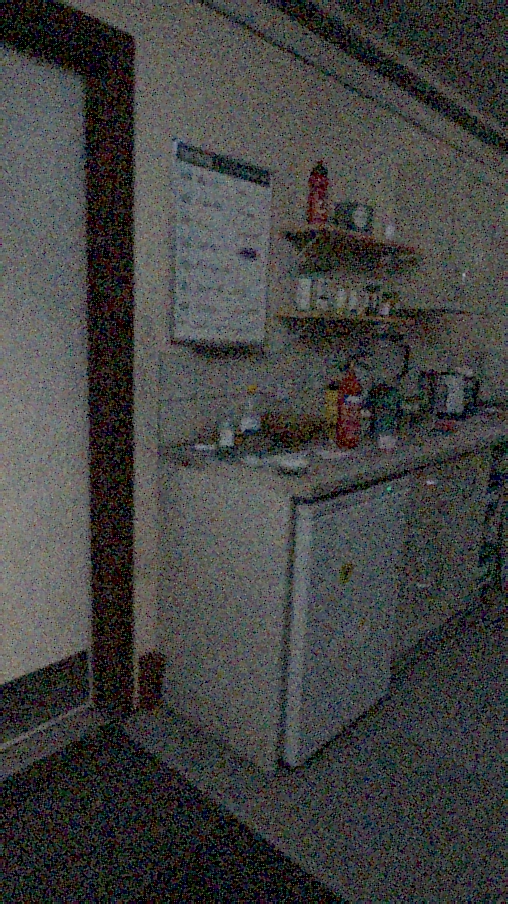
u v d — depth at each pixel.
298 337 2.437
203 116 1.902
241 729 1.886
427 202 2.694
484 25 2.388
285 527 1.663
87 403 1.886
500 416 3.142
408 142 2.800
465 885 1.480
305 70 2.210
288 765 1.863
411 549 2.155
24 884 1.427
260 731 1.830
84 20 1.549
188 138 1.873
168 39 1.762
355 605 1.893
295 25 2.134
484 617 2.904
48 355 1.762
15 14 1.440
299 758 1.794
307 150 2.291
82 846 1.537
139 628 2.060
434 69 2.800
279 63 2.107
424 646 2.559
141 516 1.985
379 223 2.733
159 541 2.045
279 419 2.280
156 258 1.859
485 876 1.507
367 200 2.634
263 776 1.813
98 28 1.581
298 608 1.699
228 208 2.028
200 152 1.902
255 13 1.989
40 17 1.471
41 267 1.702
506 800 1.757
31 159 1.631
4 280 1.631
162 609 2.081
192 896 1.422
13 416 1.714
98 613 2.011
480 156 3.367
